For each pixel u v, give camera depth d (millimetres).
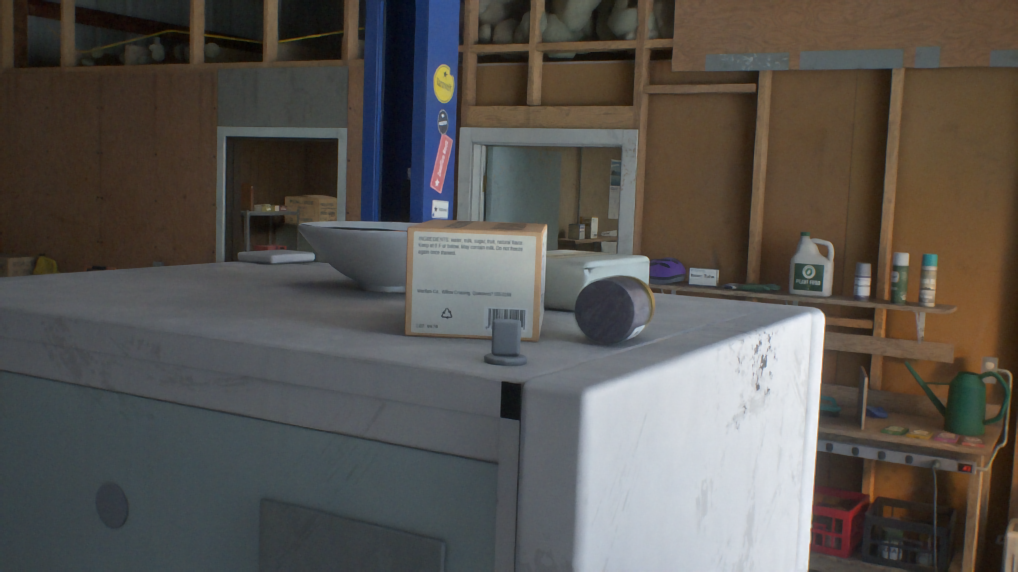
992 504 4770
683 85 5245
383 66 3768
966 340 4775
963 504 4830
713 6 5127
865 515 4509
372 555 834
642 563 840
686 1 5191
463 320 938
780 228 5148
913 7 4688
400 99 3908
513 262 930
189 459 932
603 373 790
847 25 4830
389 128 3903
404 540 818
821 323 1283
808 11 4910
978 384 4427
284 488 880
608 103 5541
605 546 773
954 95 4727
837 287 5036
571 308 1153
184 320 987
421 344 900
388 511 829
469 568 796
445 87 3728
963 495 4827
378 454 830
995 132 4657
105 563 996
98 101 7267
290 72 6430
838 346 4944
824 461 5124
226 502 914
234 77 6651
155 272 1414
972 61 4588
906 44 4713
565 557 746
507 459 768
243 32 10131
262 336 910
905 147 4843
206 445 921
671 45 5262
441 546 801
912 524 4421
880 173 4904
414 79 3652
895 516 4980
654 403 833
